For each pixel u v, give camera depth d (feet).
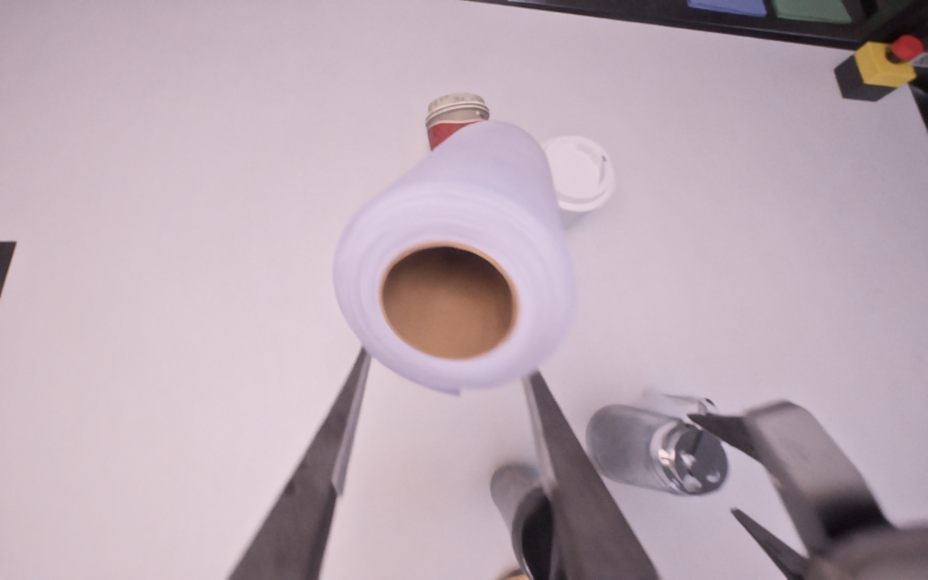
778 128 1.952
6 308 1.338
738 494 1.395
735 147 1.886
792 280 1.690
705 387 1.504
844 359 1.600
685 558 1.315
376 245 0.444
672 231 1.704
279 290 1.452
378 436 1.334
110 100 1.622
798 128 1.966
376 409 1.360
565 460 0.420
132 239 1.454
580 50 1.978
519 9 2.023
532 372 0.540
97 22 1.733
